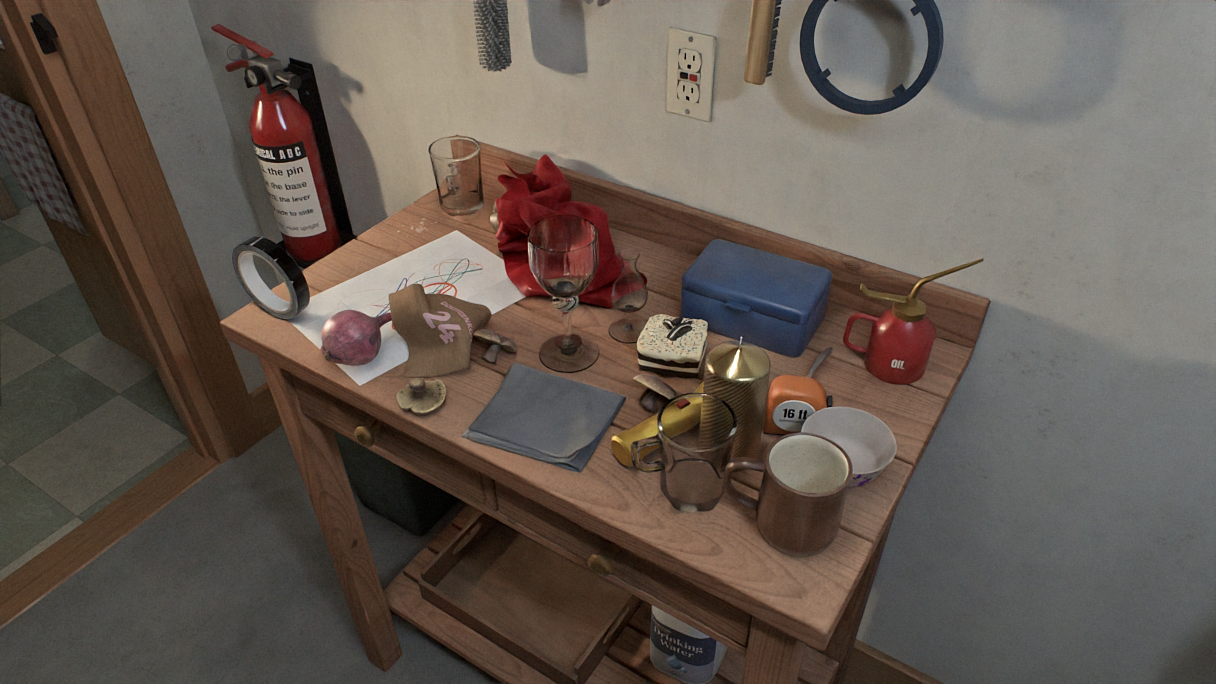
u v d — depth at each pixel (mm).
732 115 1111
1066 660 1308
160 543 1927
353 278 1220
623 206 1275
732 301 1060
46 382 2357
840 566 831
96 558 1898
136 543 1928
